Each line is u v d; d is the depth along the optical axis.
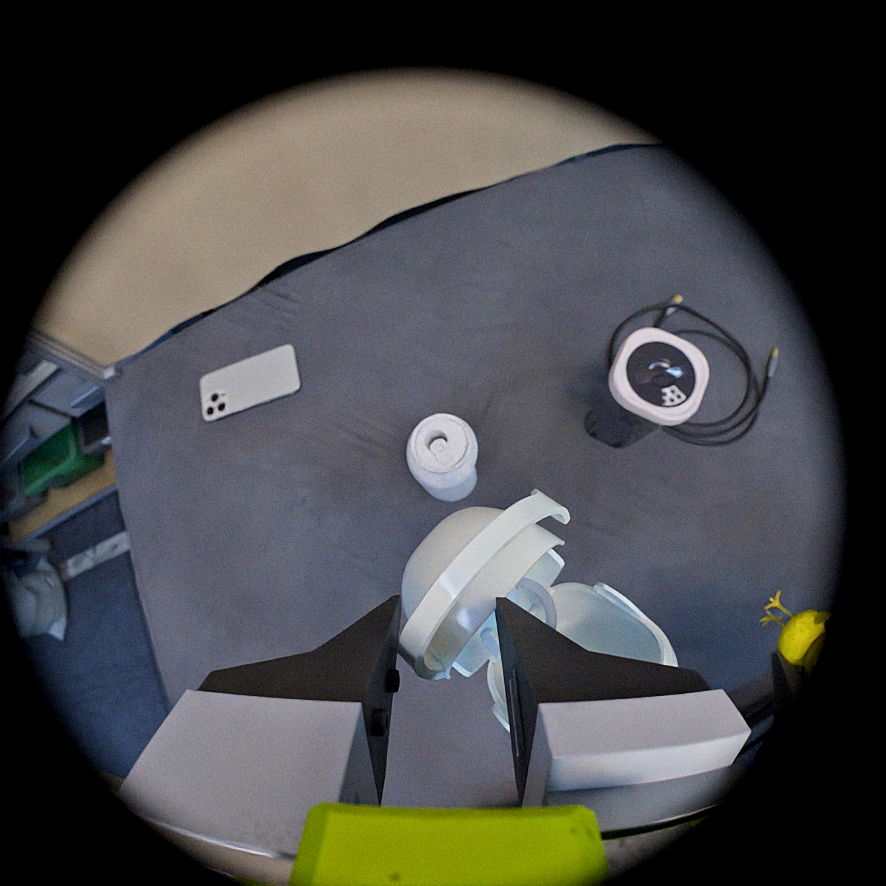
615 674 0.074
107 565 1.337
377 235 0.504
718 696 0.062
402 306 0.480
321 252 0.663
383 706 0.091
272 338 0.501
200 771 0.054
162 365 0.523
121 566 1.327
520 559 0.129
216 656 0.443
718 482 0.394
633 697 0.068
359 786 0.064
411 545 0.431
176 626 0.457
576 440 0.424
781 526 0.376
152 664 1.249
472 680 0.400
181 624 0.456
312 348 0.489
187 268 0.444
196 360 0.514
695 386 0.294
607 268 0.450
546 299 0.455
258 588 0.449
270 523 0.459
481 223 0.485
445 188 0.488
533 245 0.469
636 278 0.443
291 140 0.348
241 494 0.471
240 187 0.390
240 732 0.062
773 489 0.383
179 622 0.457
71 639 1.317
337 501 0.452
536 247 0.468
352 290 0.495
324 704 0.068
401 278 0.487
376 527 0.440
